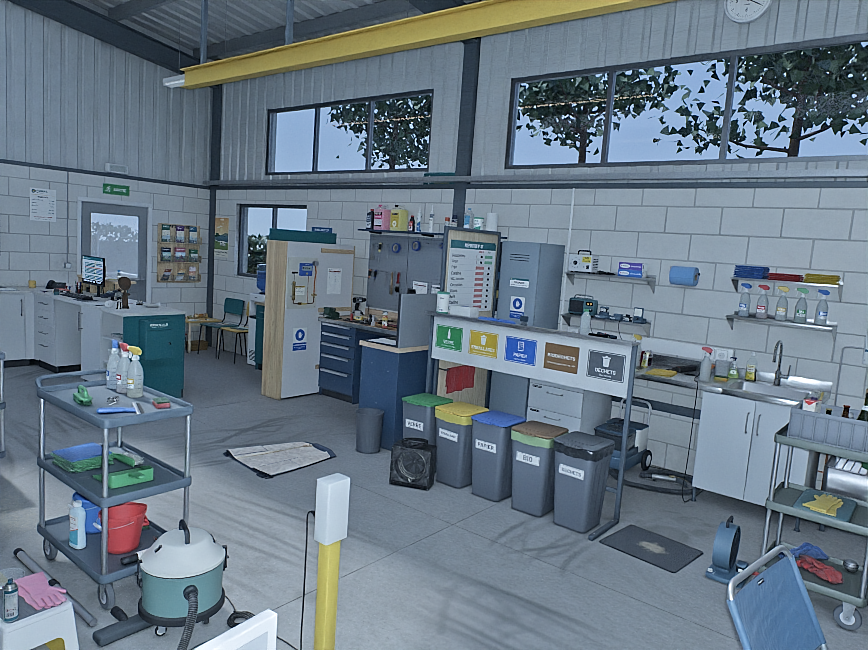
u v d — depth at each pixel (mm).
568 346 4519
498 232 5923
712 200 5238
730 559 3622
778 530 3740
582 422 5402
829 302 4756
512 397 5980
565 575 3588
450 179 6756
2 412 4299
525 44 6325
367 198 7702
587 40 5904
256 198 9077
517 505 4437
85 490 2929
